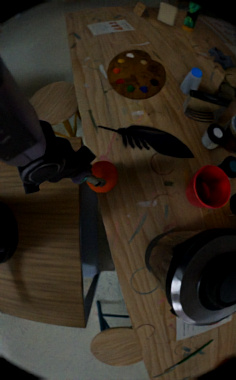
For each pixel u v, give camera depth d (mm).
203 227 477
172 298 197
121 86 552
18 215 482
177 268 206
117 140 516
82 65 575
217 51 596
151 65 580
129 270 451
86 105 537
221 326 412
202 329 412
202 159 515
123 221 475
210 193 482
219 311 185
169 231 473
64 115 859
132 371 968
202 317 185
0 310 416
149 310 429
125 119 530
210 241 206
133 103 543
